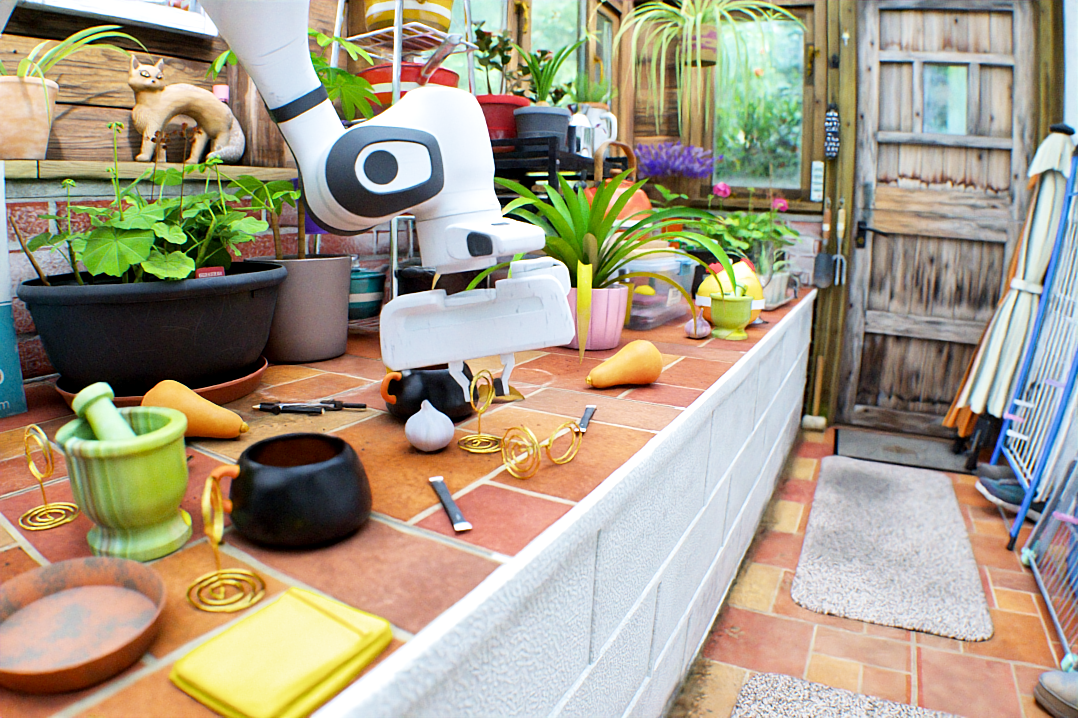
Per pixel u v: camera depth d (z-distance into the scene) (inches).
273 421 28.86
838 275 100.42
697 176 101.24
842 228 98.23
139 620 13.10
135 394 28.30
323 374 38.45
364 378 37.90
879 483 80.84
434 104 22.56
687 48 78.11
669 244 100.66
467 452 26.01
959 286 94.20
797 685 43.00
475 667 16.68
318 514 17.27
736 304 52.22
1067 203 66.40
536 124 57.51
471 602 15.49
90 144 38.98
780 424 78.04
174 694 11.08
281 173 49.76
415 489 22.19
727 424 44.31
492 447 26.67
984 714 37.44
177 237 27.20
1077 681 35.25
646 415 31.50
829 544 64.79
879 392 103.94
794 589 56.40
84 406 16.15
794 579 58.17
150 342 27.10
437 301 24.69
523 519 20.13
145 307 26.34
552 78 58.50
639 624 31.09
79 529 17.28
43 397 31.08
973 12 84.20
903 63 91.83
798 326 84.52
